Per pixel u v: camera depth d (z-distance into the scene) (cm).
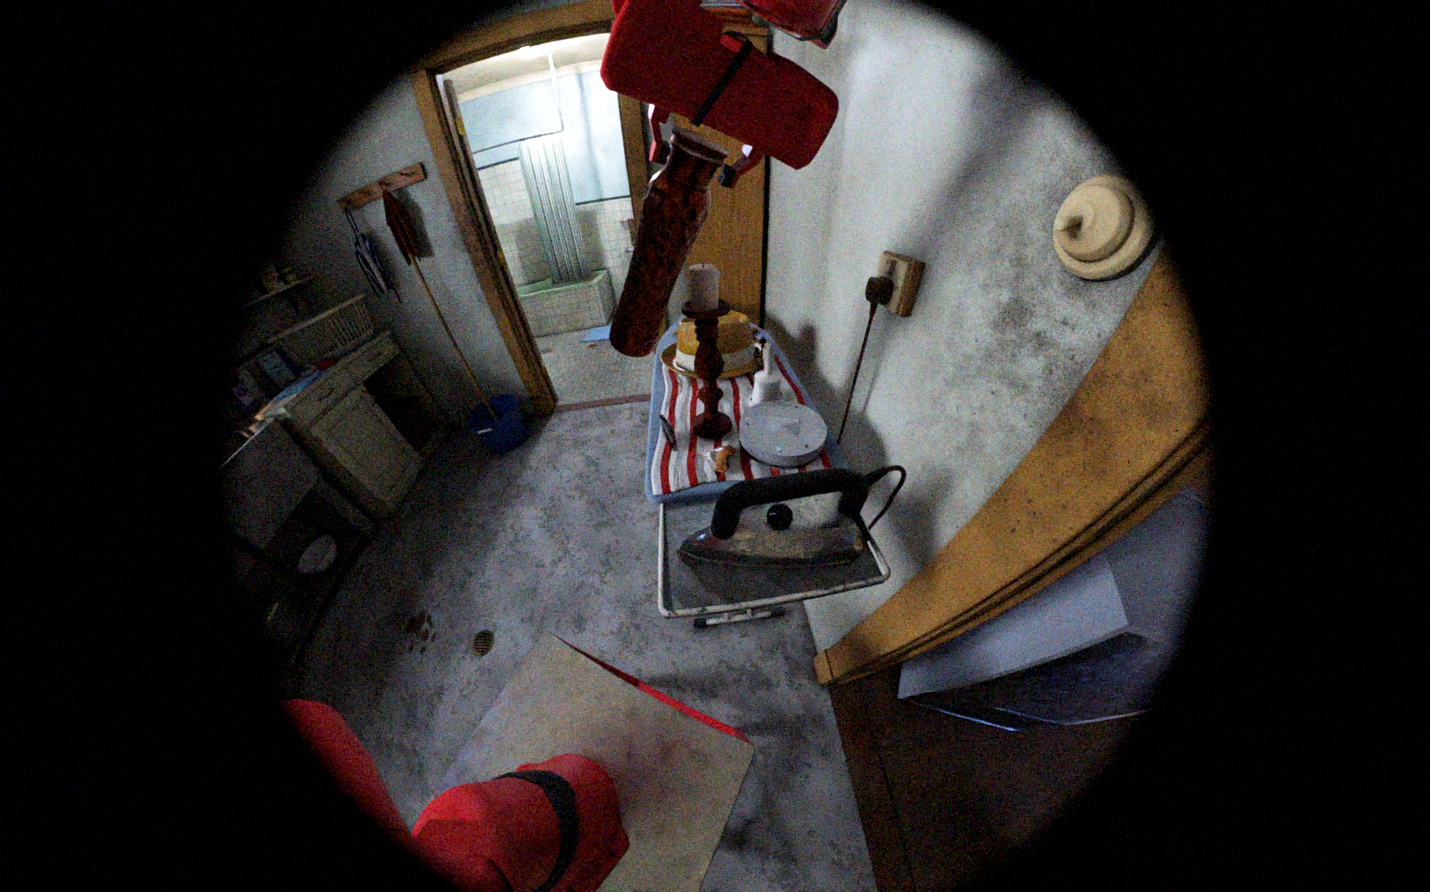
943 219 30.5
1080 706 44.2
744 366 72.9
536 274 339.3
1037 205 18.9
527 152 204.0
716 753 33.8
